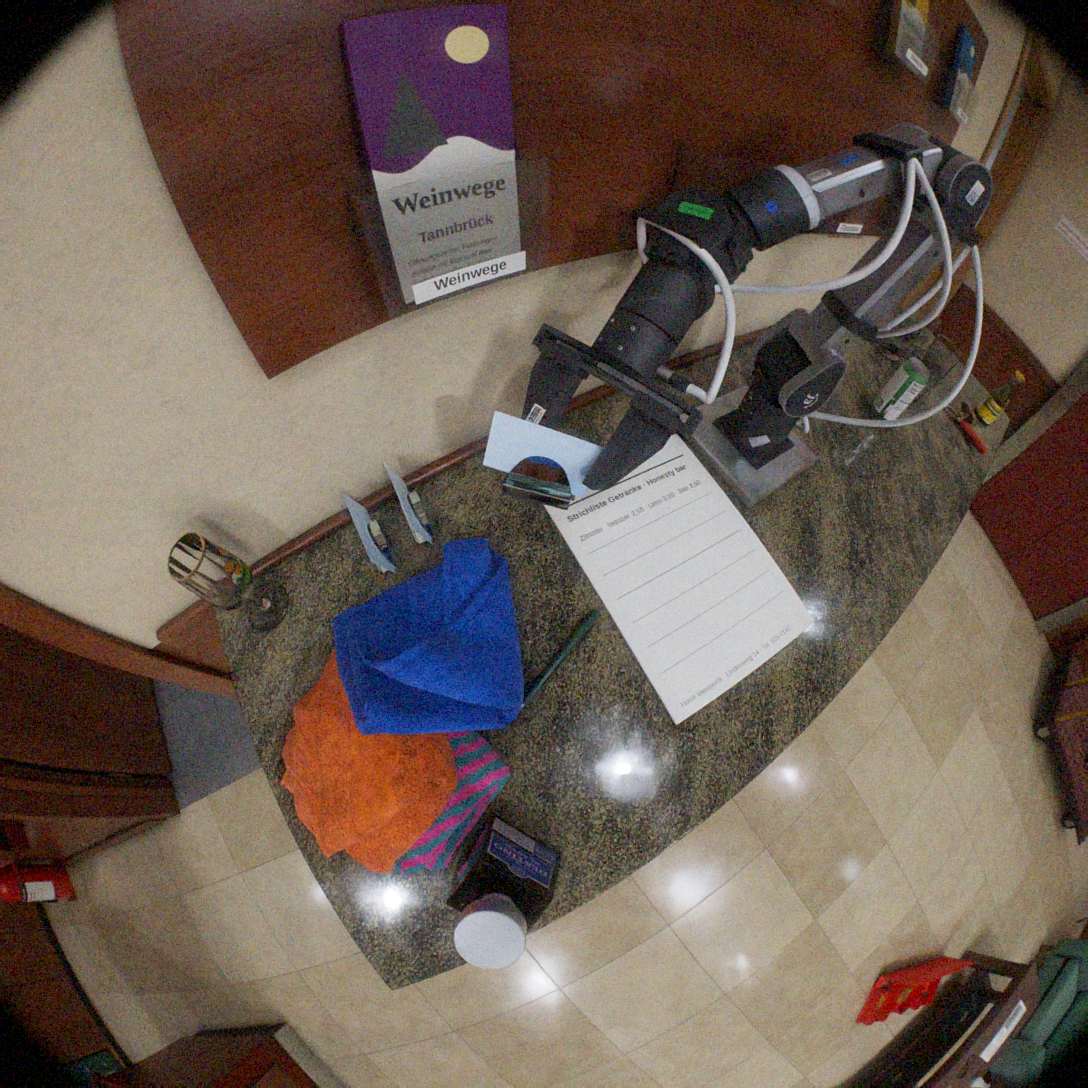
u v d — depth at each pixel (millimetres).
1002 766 1072
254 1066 382
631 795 356
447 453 495
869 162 163
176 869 863
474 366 405
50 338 114
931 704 1223
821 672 407
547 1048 735
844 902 930
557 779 361
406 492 452
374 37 95
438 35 109
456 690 334
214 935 777
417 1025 749
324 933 870
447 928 293
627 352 277
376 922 288
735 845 1053
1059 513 1087
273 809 1033
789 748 1181
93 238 97
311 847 315
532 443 323
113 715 856
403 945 280
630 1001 825
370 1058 647
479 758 334
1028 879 767
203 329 206
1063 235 464
